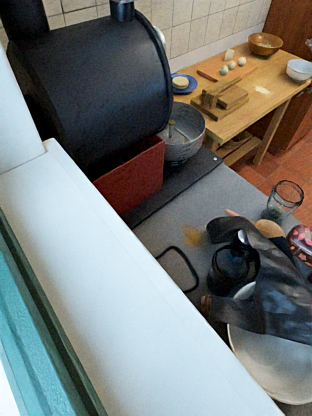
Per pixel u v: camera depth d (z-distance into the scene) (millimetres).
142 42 489
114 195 654
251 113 1238
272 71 1511
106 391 198
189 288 647
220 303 526
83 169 535
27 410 142
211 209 801
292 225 773
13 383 149
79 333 222
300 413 502
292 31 1683
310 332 504
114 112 479
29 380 150
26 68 403
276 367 540
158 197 796
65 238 279
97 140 486
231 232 750
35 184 325
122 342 219
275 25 1747
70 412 142
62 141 447
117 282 251
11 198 310
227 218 700
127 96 484
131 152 856
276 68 1536
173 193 807
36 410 142
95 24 475
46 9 860
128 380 203
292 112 1944
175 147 761
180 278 662
